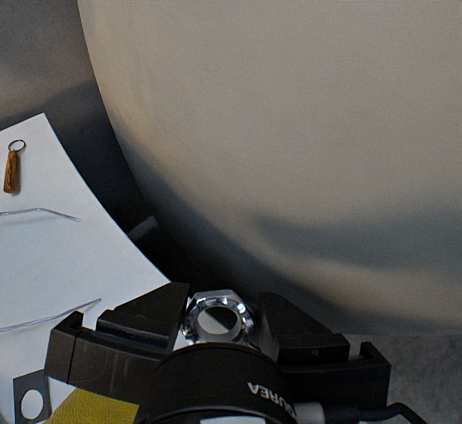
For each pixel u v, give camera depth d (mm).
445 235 105
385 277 149
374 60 110
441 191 103
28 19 358
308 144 153
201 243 493
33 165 286
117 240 224
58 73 435
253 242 282
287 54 140
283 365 55
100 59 373
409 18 94
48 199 247
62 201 251
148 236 838
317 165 154
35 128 348
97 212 251
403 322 155
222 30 166
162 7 202
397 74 104
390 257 139
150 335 61
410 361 371
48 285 151
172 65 224
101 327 59
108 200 664
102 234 226
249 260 335
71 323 56
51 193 256
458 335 411
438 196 104
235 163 219
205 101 210
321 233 180
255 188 215
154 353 52
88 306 144
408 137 109
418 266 124
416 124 104
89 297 154
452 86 90
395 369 356
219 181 257
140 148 419
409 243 124
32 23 366
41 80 410
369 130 122
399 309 152
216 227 348
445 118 95
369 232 145
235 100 183
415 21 93
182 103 238
